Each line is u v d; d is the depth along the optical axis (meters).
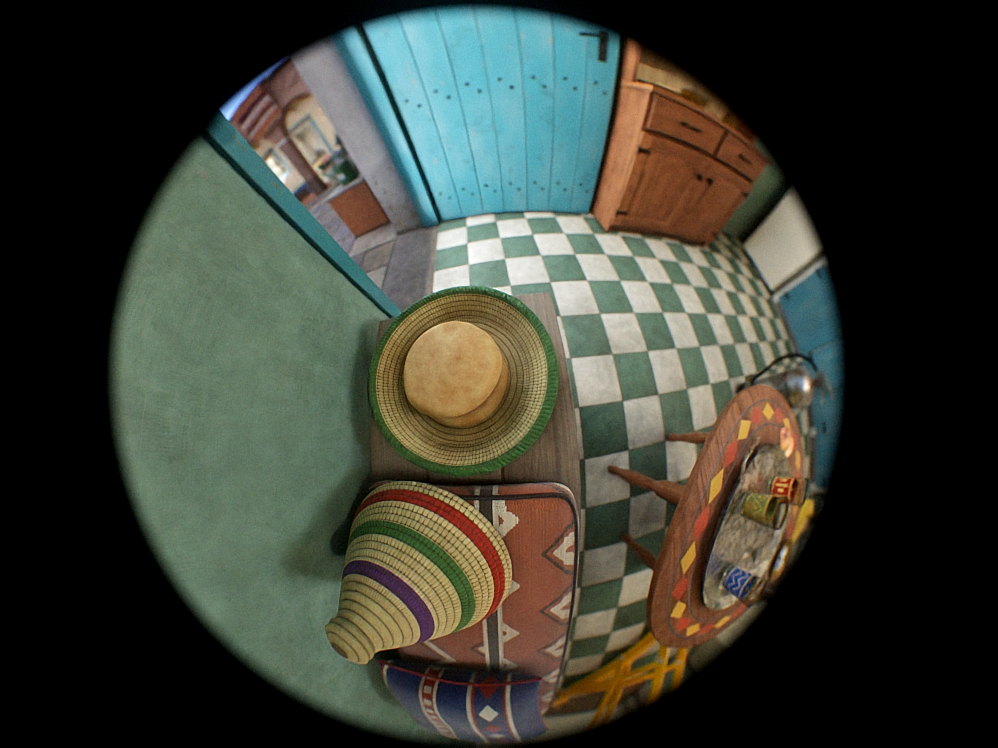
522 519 0.224
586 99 0.268
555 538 0.207
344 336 0.352
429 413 0.285
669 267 0.727
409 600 0.115
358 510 0.239
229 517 0.084
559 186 0.773
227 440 0.112
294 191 3.253
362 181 0.854
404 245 1.110
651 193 0.517
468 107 0.395
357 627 0.072
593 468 0.599
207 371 0.096
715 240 0.692
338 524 0.248
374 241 1.222
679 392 0.582
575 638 0.355
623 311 0.724
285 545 0.139
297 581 0.125
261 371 0.172
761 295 0.497
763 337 0.461
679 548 0.141
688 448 0.514
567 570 0.189
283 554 0.129
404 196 0.887
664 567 0.138
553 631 0.148
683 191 0.423
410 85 0.262
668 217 0.610
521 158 0.646
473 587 0.154
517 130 0.496
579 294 0.784
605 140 0.462
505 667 0.127
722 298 0.603
